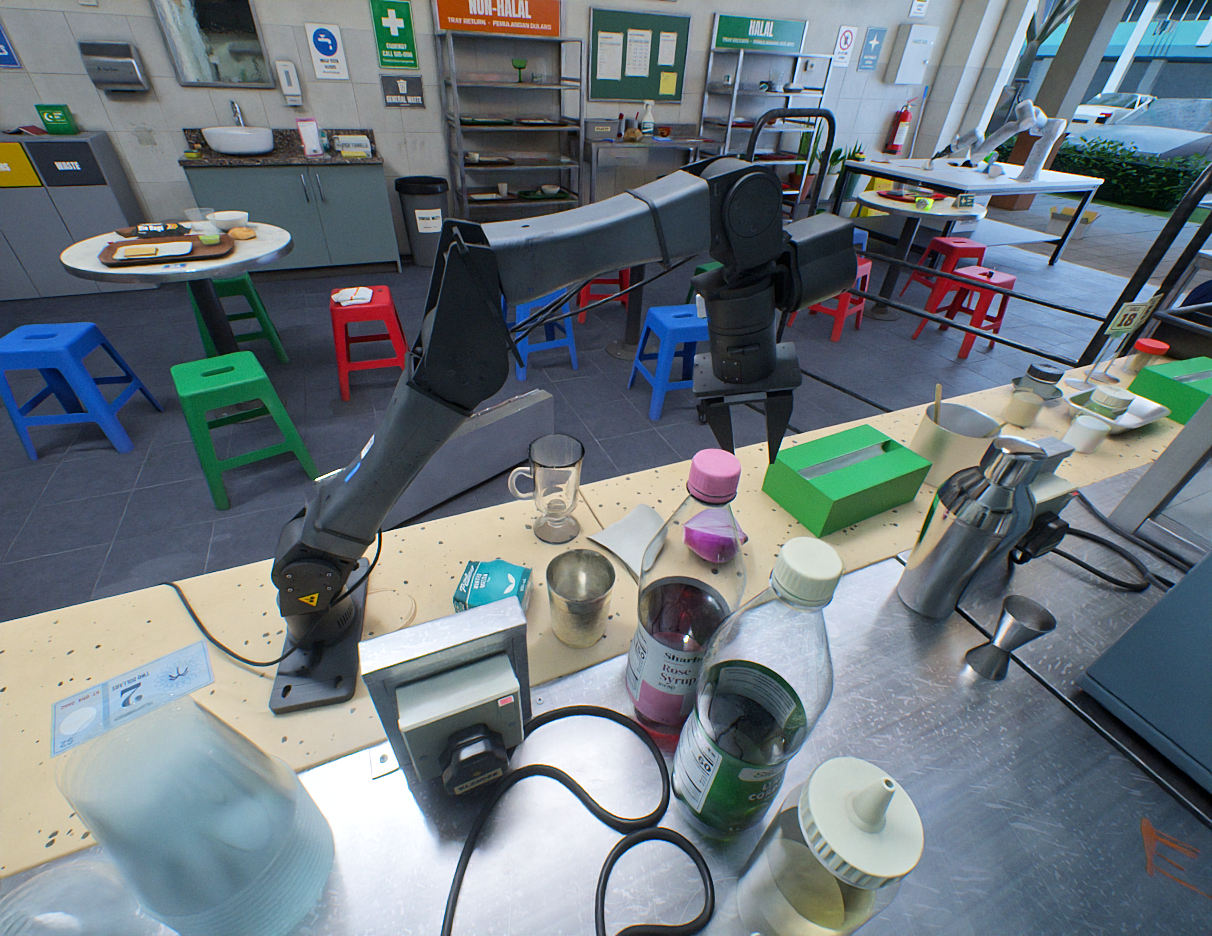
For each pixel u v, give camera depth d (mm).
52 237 3345
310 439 2335
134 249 1919
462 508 2014
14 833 429
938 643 585
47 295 3494
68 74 3250
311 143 3581
